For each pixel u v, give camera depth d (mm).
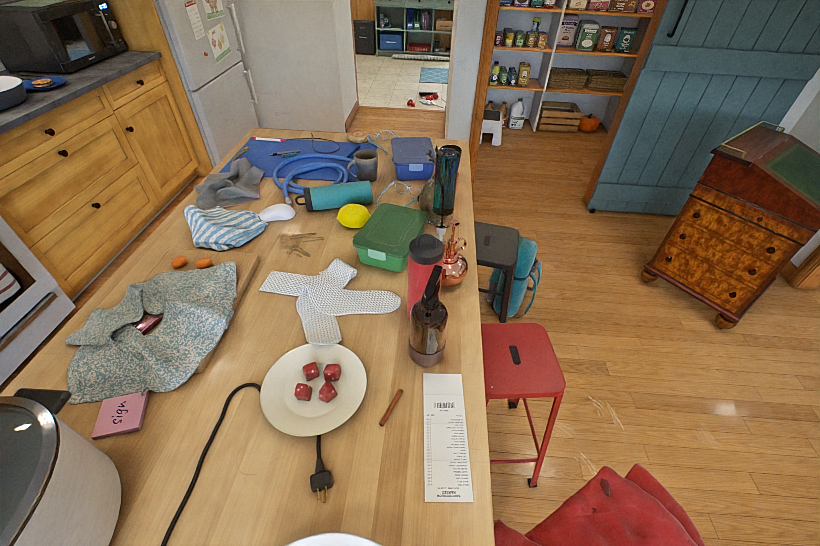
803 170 1749
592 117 3977
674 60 2184
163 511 600
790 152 1824
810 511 1449
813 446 1634
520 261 1879
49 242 1887
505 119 3966
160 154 2621
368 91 4743
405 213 1089
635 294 2281
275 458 665
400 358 823
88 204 2088
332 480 636
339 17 3314
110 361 766
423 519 604
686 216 2007
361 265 1037
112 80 2157
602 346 1993
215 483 633
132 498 612
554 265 2450
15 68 2104
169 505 607
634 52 3522
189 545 569
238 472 646
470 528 597
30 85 1958
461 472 657
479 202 2966
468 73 2375
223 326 825
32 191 1795
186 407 727
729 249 1906
